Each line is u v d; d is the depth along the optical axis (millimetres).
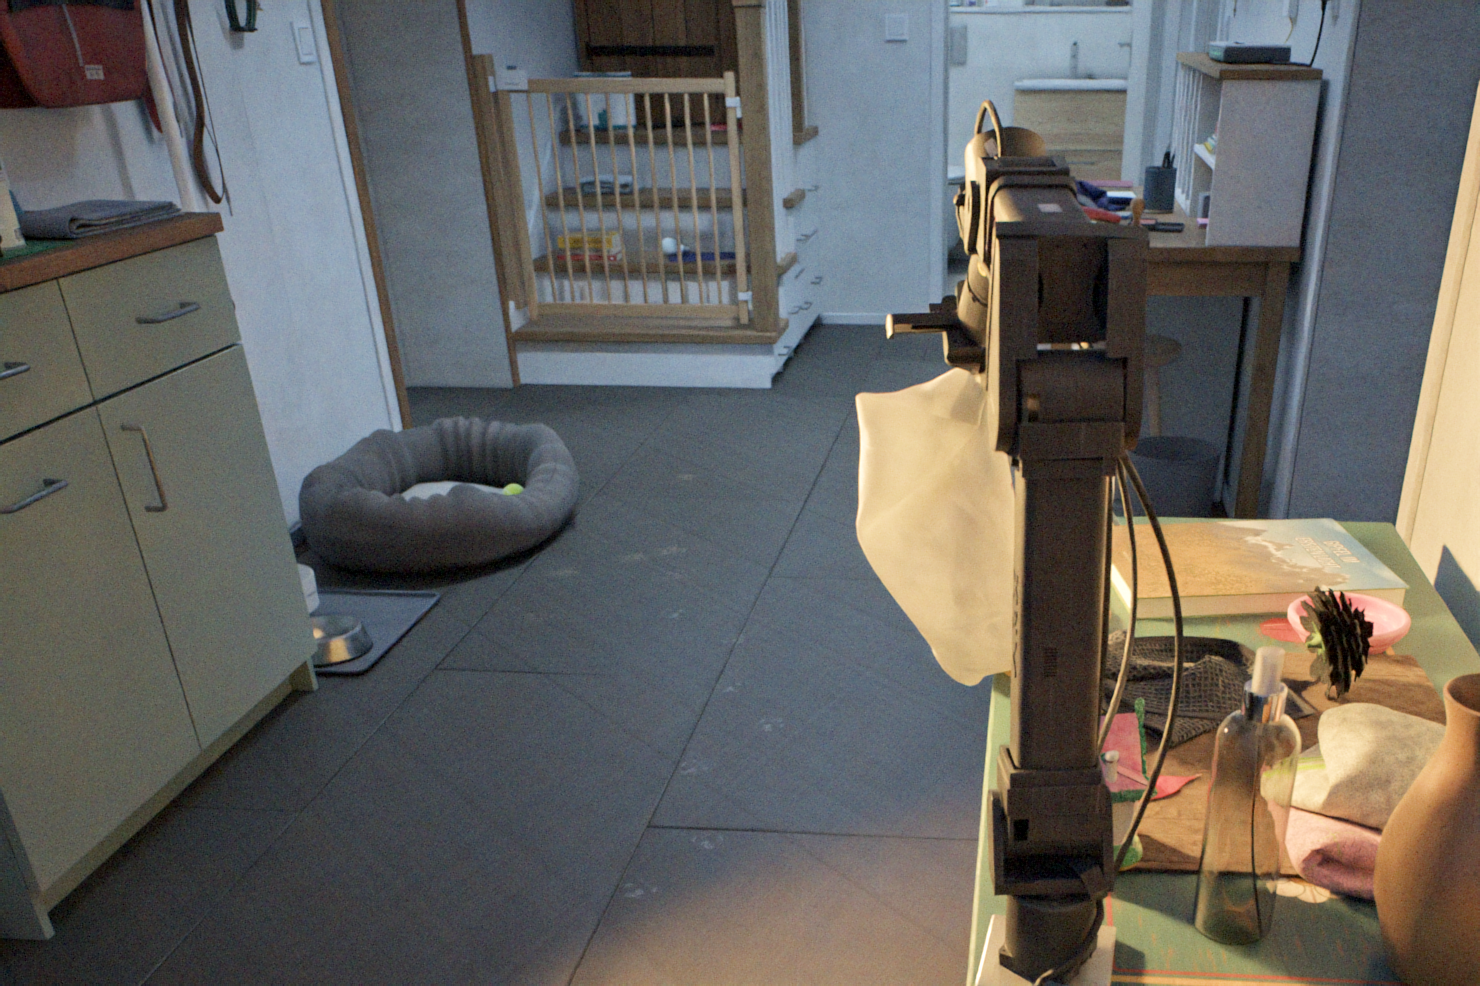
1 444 1899
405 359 4980
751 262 4780
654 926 2087
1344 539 1675
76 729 2069
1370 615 1502
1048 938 928
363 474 3575
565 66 5408
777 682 2834
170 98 2979
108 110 2783
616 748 2583
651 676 2861
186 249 2284
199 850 2276
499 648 2985
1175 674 959
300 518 3406
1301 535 1688
